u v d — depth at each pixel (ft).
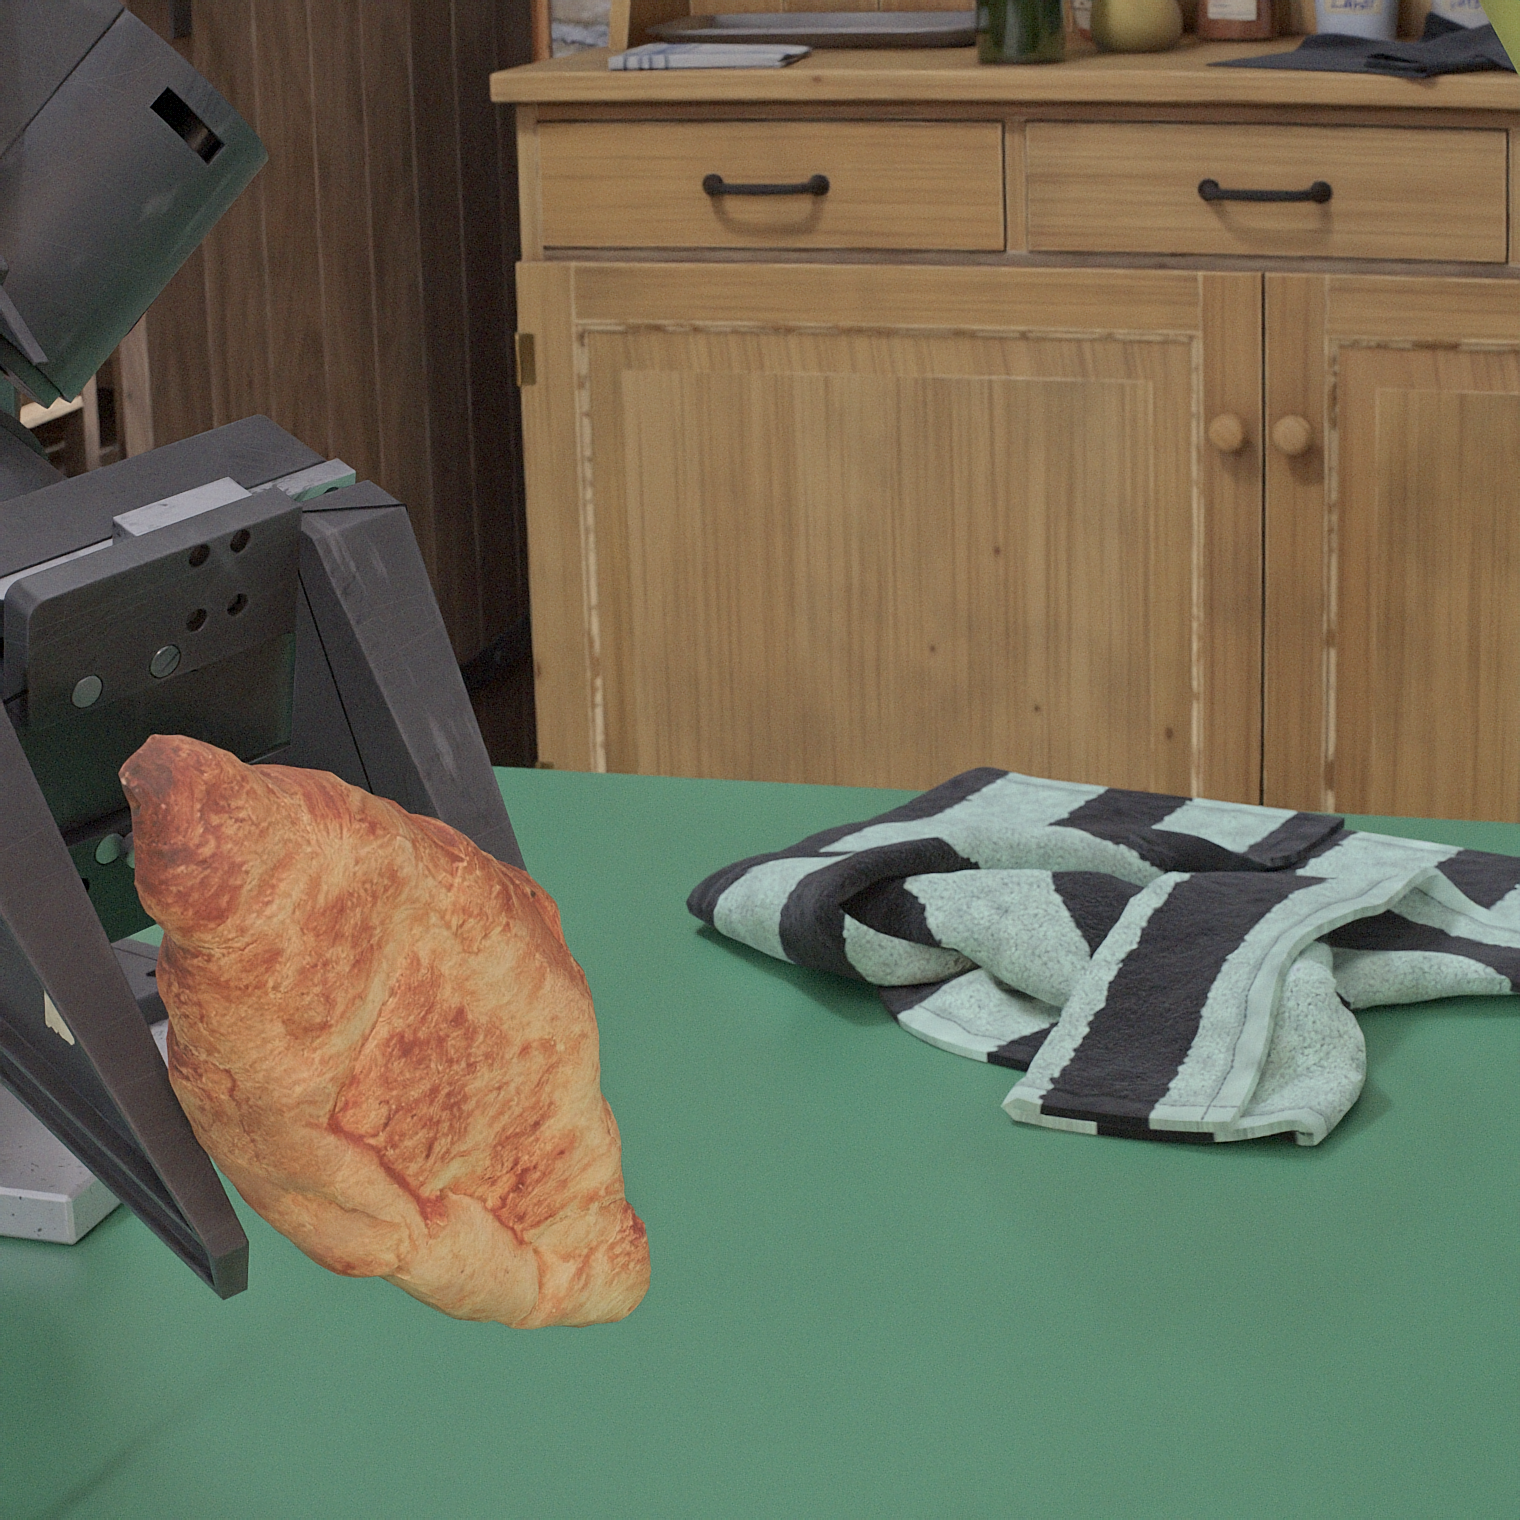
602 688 10.723
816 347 10.222
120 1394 2.877
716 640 10.549
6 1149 3.280
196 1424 2.821
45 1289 3.089
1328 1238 3.116
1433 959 3.676
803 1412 2.820
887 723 10.466
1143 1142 3.358
